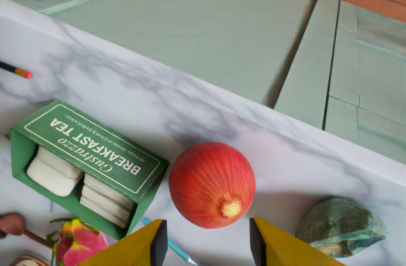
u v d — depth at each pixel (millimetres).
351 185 263
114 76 293
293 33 588
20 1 405
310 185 278
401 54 620
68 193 333
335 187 270
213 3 612
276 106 355
